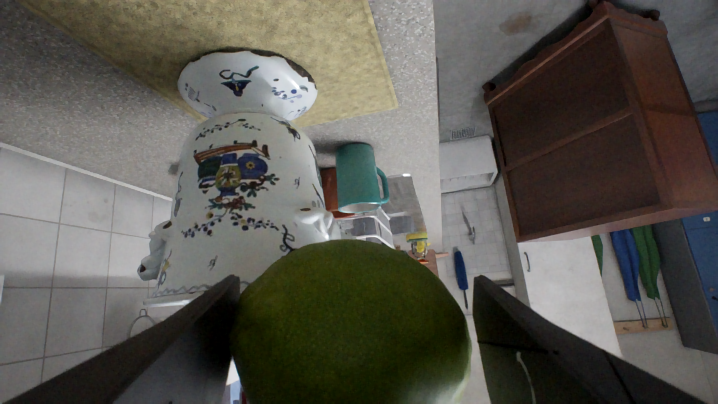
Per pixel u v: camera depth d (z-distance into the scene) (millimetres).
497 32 1808
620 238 2996
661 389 55
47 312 548
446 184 3389
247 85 394
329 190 735
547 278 2711
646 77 1538
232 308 98
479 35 1818
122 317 677
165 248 345
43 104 439
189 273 304
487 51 1951
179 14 322
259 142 352
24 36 332
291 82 408
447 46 1879
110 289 661
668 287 2905
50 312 552
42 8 299
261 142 353
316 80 441
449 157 3077
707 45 2077
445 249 3375
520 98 2027
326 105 500
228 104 403
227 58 370
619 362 62
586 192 1662
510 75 2203
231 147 344
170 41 353
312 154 401
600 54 1608
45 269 555
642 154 1445
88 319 611
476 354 3116
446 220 3438
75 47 353
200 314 80
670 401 52
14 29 322
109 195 690
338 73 431
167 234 341
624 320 2945
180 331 73
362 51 396
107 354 64
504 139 2134
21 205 535
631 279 2938
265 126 362
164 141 567
